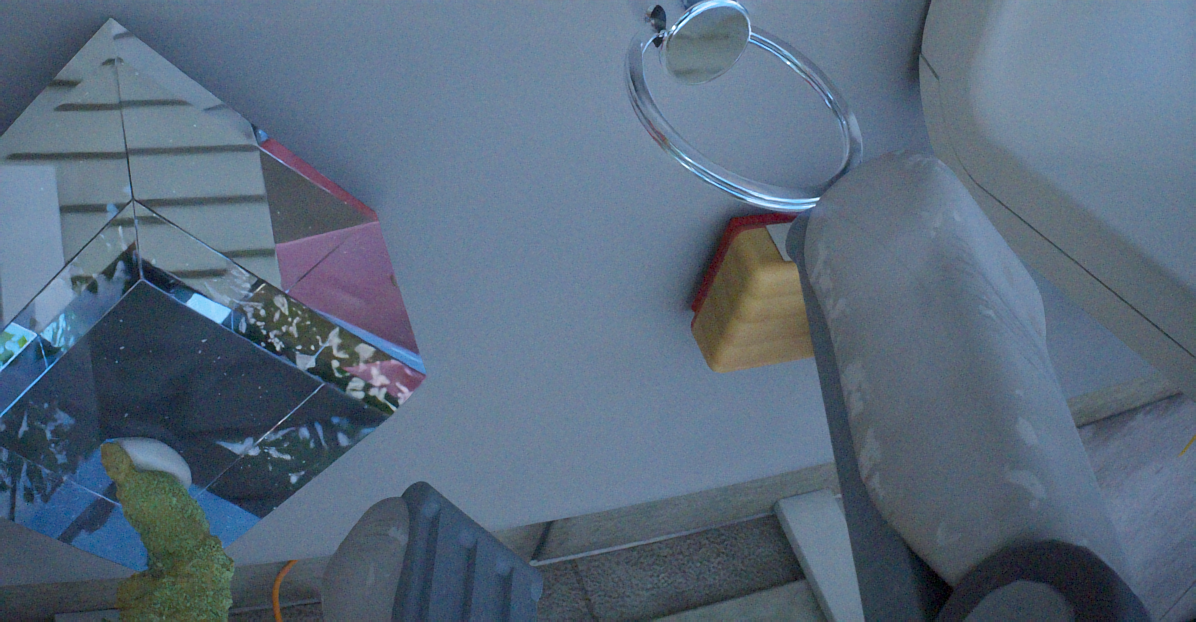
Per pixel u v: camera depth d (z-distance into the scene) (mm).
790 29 241
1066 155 229
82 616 1556
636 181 249
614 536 1964
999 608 59
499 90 220
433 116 218
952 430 70
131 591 157
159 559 164
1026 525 63
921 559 68
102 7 179
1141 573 3560
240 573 1640
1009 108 237
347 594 99
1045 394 74
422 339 252
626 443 306
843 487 73
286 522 272
